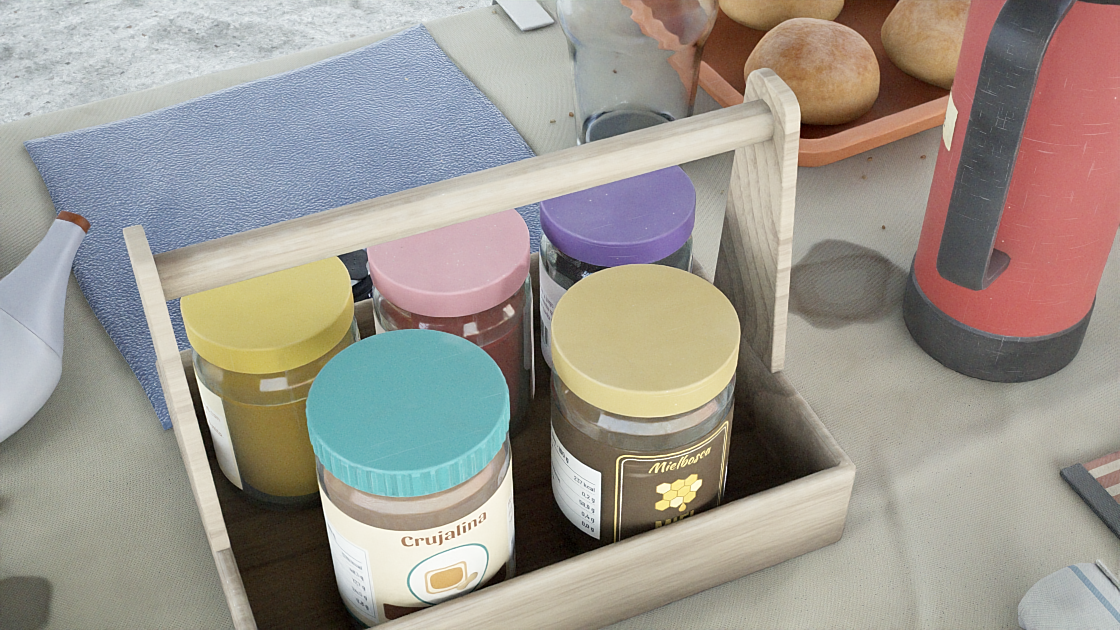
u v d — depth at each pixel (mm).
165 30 2324
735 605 620
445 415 531
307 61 939
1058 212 644
